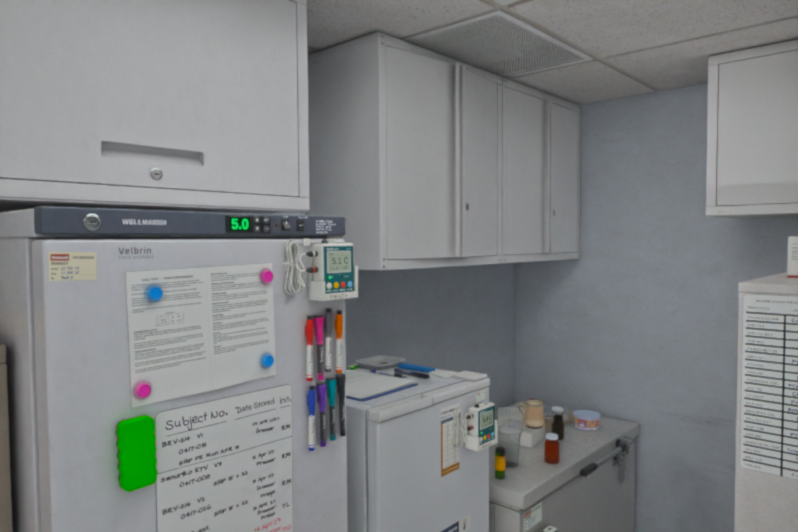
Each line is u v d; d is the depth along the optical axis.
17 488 0.970
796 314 1.394
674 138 2.437
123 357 0.940
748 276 2.278
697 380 2.413
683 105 2.410
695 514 2.438
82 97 1.084
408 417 1.476
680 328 2.450
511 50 1.931
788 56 1.831
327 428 1.260
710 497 2.397
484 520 1.739
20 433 0.949
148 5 1.169
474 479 1.696
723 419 2.355
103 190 1.114
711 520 2.398
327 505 1.266
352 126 1.810
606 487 2.334
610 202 2.626
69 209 0.877
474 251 2.076
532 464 2.079
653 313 2.520
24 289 0.909
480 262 2.134
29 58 1.020
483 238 2.127
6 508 0.945
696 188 2.389
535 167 2.407
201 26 1.253
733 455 2.336
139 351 0.958
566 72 2.176
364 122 1.775
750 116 1.905
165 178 1.204
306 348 1.213
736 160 1.937
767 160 1.879
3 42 0.991
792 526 1.416
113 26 1.121
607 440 2.323
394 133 1.781
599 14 1.618
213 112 1.279
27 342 0.908
